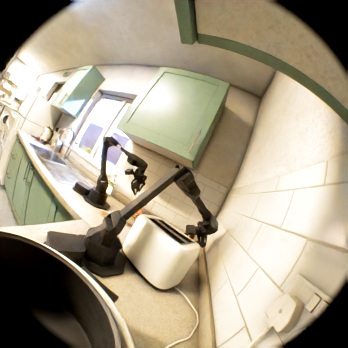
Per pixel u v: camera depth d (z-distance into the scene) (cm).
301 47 5.7
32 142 95.6
